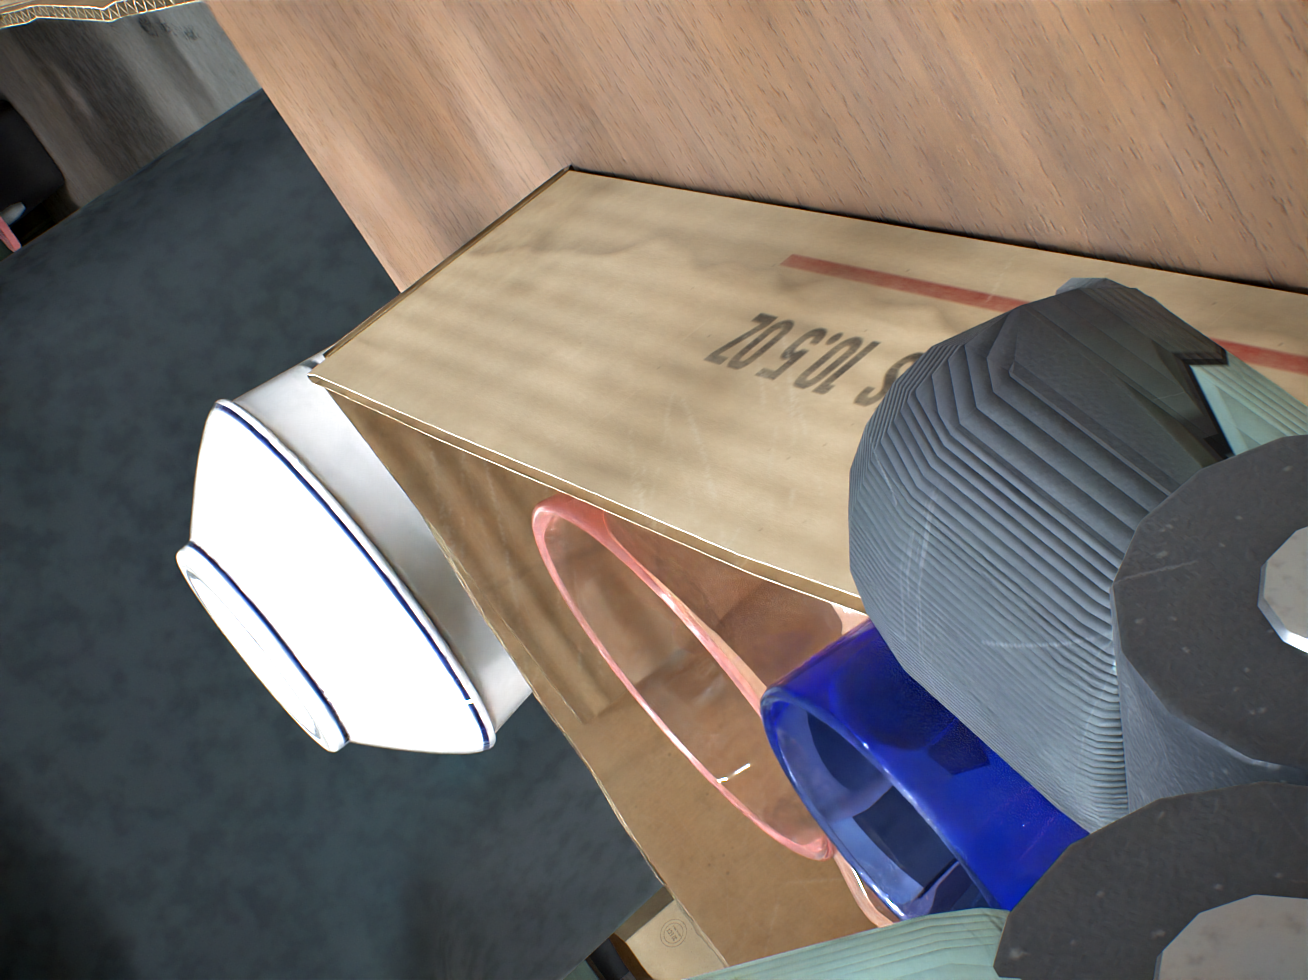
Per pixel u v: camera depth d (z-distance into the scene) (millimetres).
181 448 2092
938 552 157
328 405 713
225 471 716
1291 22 365
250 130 2188
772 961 115
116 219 2156
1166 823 115
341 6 718
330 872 2074
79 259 2135
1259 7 369
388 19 692
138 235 2138
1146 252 441
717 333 515
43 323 2104
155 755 2058
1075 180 445
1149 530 147
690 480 468
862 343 475
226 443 718
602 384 525
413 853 2091
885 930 116
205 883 2053
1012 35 430
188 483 2089
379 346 615
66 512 2067
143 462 2084
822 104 507
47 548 2060
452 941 2131
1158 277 434
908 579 159
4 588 2050
